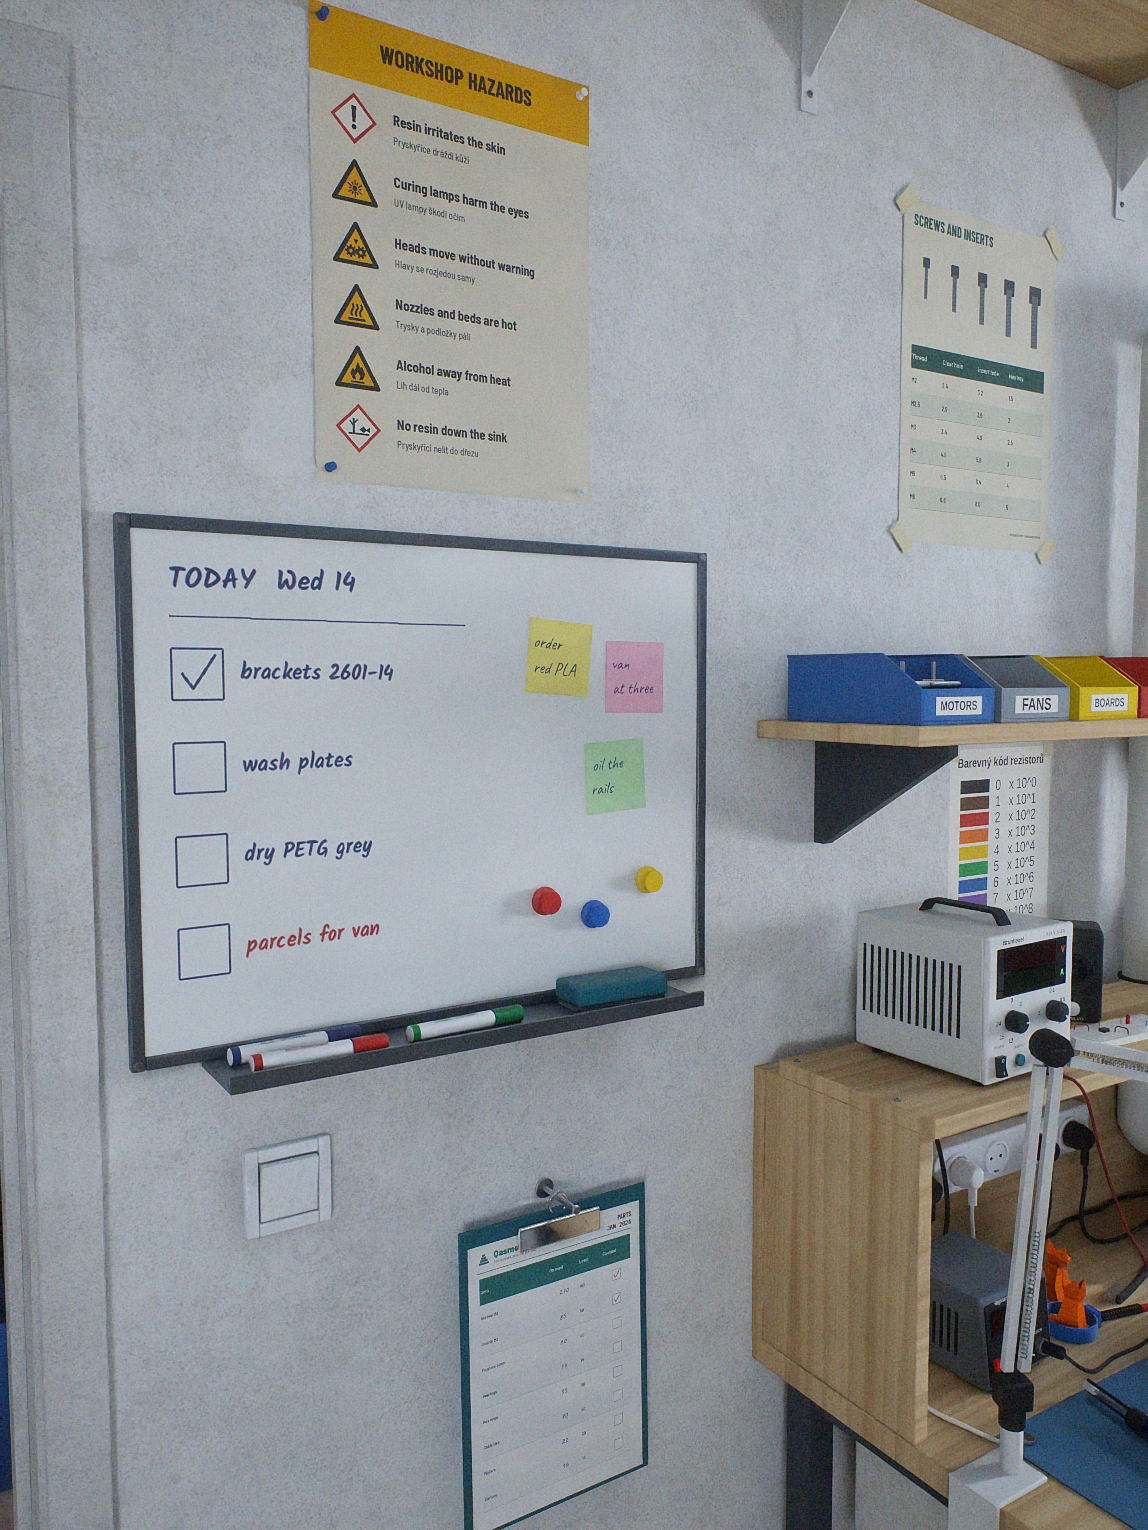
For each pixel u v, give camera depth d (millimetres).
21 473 936
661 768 1293
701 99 1280
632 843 1278
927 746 1180
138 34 973
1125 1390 1306
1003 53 1531
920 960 1314
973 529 1554
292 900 1078
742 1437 1430
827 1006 1464
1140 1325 1441
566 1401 1248
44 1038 970
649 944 1298
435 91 1115
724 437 1324
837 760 1392
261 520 1052
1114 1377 1330
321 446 1076
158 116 985
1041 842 1666
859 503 1442
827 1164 1306
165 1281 1046
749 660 1363
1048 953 1296
